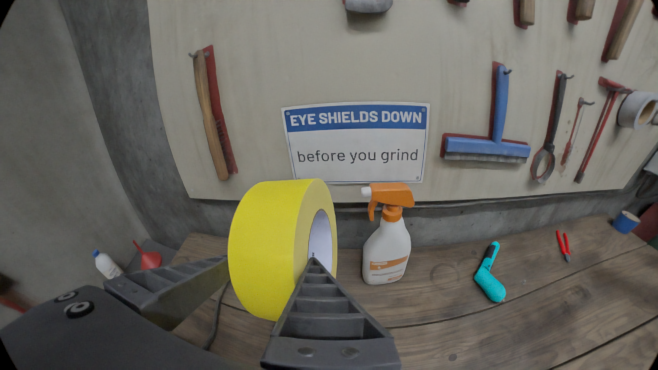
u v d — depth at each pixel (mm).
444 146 351
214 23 255
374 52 282
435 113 322
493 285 321
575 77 172
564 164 282
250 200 140
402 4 222
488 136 321
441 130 336
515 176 352
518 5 148
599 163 243
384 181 405
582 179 272
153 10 208
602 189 280
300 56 298
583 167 262
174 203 577
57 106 225
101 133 454
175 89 336
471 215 454
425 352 270
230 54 297
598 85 151
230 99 349
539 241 399
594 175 269
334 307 74
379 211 447
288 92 336
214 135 354
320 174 414
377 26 254
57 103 222
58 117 236
